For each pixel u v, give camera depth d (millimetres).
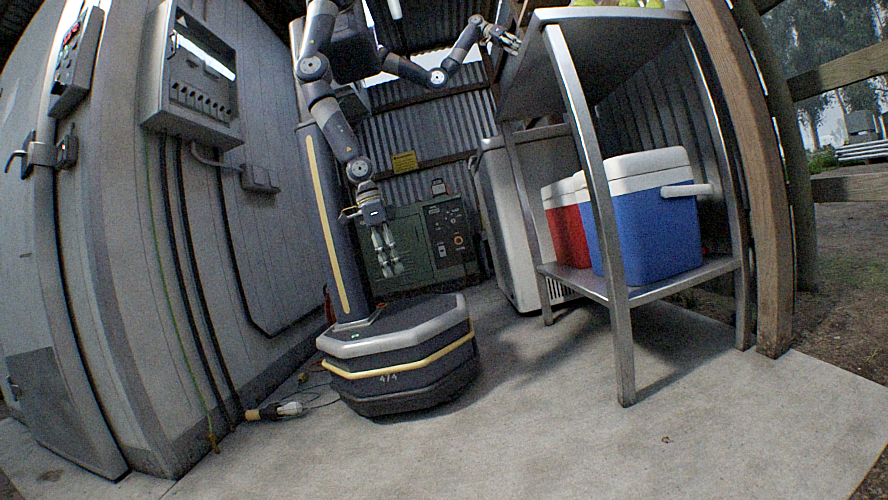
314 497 537
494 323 1506
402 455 663
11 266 430
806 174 647
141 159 706
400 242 2531
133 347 583
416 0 2230
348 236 955
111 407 543
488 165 1383
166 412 625
